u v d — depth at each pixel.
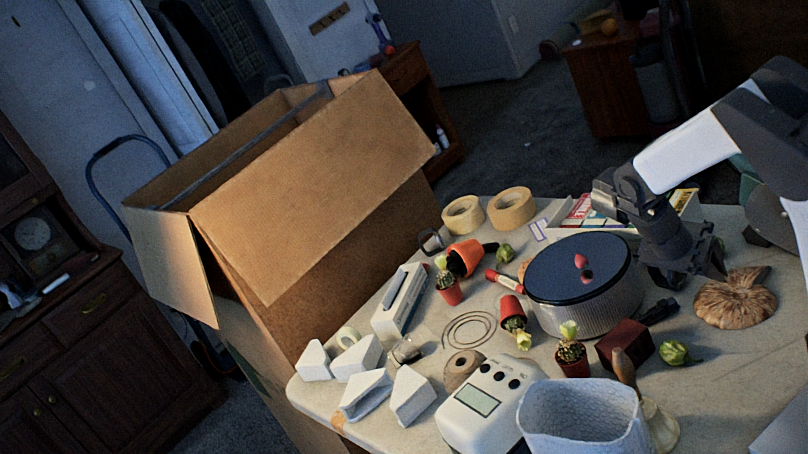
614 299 1.135
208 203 1.448
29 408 2.594
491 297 1.422
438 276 1.444
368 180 1.628
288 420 2.060
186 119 3.076
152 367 2.877
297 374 1.541
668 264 0.978
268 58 4.386
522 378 1.009
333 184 1.585
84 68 3.044
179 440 3.007
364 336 1.536
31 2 2.898
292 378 1.537
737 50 2.718
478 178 3.770
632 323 1.082
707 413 0.945
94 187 2.892
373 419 1.281
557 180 3.313
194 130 3.093
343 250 1.687
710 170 2.768
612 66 3.050
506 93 4.686
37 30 2.919
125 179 3.187
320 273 1.650
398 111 1.704
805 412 0.861
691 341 1.065
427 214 1.853
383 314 1.463
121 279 2.769
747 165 1.098
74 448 2.706
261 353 1.759
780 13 2.432
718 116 0.673
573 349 1.075
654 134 2.678
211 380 3.048
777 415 0.893
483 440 0.960
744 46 2.677
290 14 3.661
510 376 1.025
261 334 1.636
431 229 1.669
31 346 2.581
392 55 3.723
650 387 1.029
